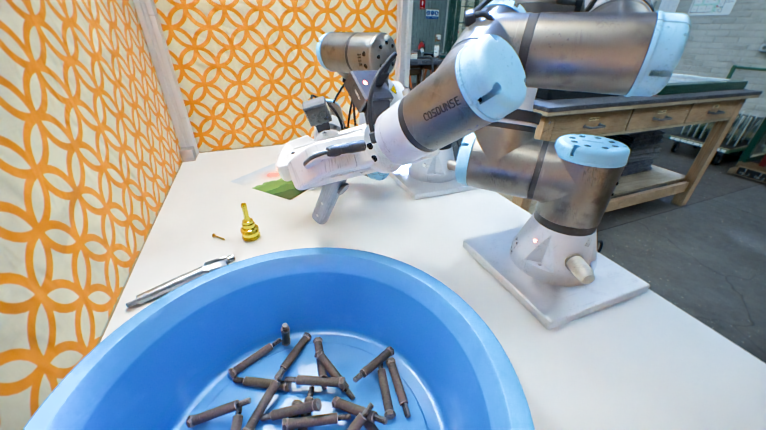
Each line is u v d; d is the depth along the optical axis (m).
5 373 0.258
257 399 0.331
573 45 0.252
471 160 0.467
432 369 0.335
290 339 0.391
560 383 0.353
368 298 0.379
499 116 0.244
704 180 2.863
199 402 0.328
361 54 0.561
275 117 1.050
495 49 0.227
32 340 0.292
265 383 0.337
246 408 0.323
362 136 0.340
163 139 0.805
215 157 0.983
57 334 0.325
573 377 0.359
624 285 0.472
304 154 0.322
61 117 0.400
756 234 2.067
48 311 0.319
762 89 3.216
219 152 1.024
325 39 0.624
